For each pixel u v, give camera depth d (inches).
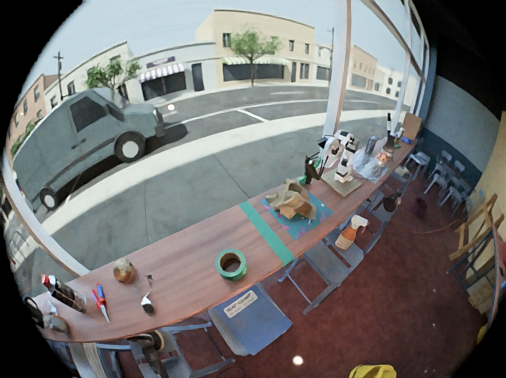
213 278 18.85
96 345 10.14
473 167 63.34
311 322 43.65
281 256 21.38
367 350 31.02
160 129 128.56
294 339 39.46
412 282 46.69
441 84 65.13
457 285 33.32
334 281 28.75
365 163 39.55
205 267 19.95
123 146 112.79
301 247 22.35
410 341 26.41
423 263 51.90
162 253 20.93
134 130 112.59
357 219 27.51
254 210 27.67
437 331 22.12
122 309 13.05
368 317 41.16
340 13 15.80
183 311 15.09
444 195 89.14
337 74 26.06
